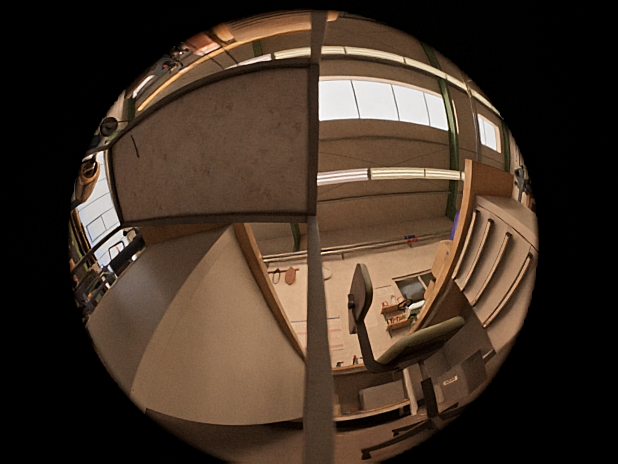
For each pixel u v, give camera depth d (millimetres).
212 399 211
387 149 3125
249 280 614
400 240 3089
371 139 3042
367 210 3996
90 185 440
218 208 438
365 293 625
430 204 3754
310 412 76
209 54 1102
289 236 4462
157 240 591
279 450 254
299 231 4361
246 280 589
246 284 583
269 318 738
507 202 304
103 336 106
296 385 884
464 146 2557
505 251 255
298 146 350
